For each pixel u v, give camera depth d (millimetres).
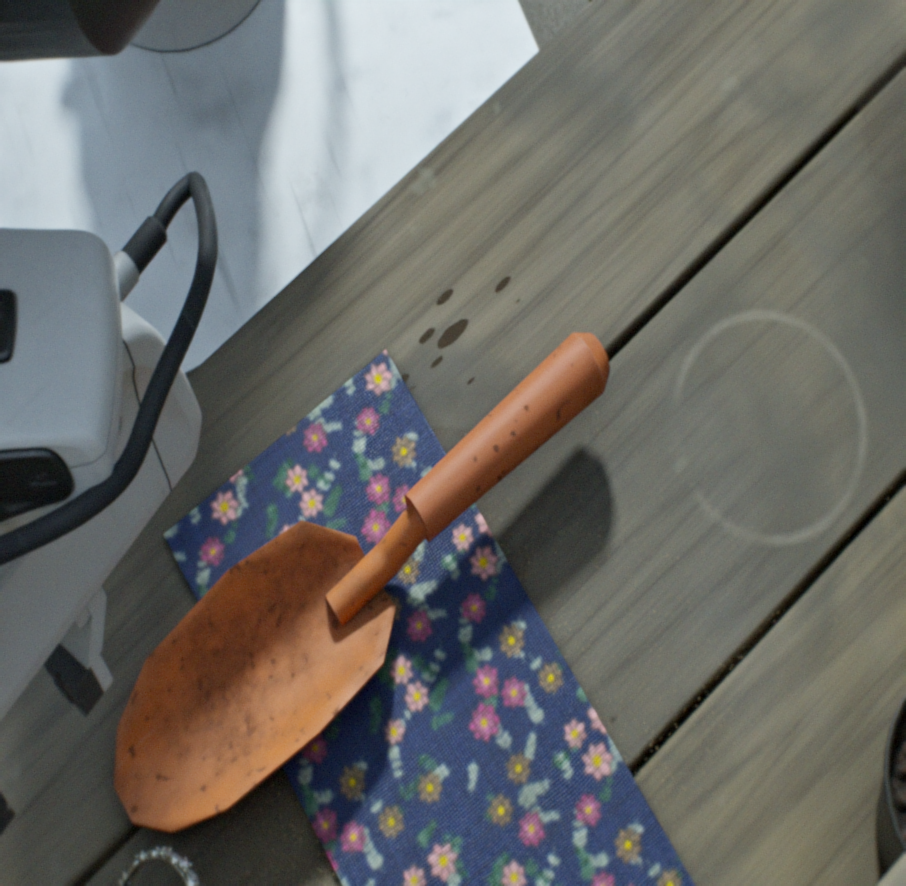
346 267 888
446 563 834
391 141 1084
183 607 833
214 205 1073
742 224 899
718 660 818
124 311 559
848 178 897
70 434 464
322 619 820
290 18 1114
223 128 1090
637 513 843
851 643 819
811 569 832
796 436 853
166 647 796
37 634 571
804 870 786
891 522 837
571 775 799
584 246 889
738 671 816
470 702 812
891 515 838
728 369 865
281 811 801
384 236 894
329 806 798
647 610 827
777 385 862
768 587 829
